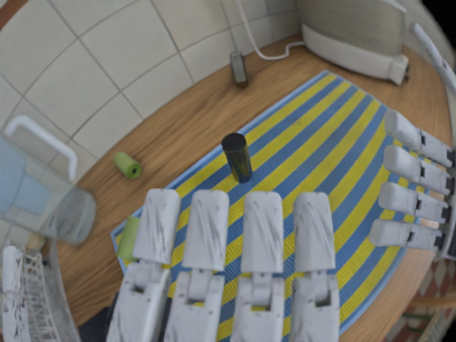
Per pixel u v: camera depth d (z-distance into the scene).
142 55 0.284
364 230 0.148
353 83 0.240
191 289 0.050
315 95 0.255
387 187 0.055
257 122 0.270
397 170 0.051
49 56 0.176
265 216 0.057
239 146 0.173
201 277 0.053
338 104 0.230
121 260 0.244
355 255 0.141
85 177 0.383
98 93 0.290
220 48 0.352
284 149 0.233
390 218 0.134
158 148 0.326
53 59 0.186
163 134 0.339
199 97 0.357
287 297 0.153
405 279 0.091
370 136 0.187
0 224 0.281
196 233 0.058
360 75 0.241
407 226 0.052
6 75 0.133
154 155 0.321
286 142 0.237
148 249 0.058
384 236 0.053
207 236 0.057
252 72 0.344
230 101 0.319
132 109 0.360
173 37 0.284
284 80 0.300
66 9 0.129
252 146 0.253
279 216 0.056
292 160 0.222
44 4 0.091
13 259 0.054
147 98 0.362
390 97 0.192
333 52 0.250
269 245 0.052
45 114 0.244
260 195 0.061
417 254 0.092
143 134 0.365
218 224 0.059
